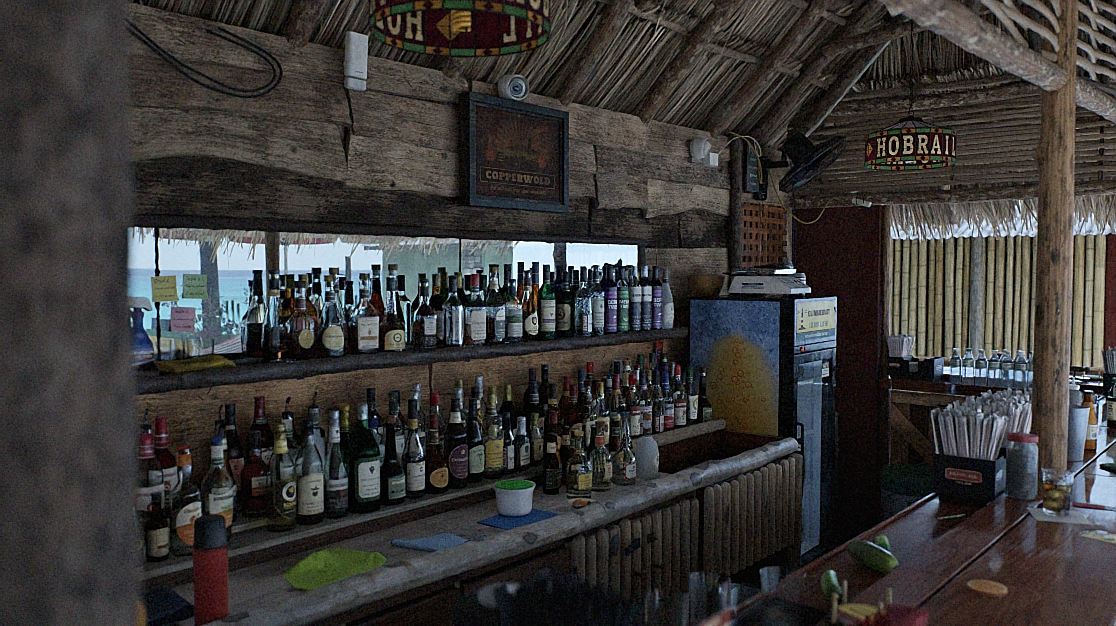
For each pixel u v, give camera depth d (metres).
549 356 3.997
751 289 4.380
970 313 8.055
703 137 4.960
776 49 4.763
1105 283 7.789
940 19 1.628
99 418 0.507
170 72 2.664
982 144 4.999
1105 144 4.581
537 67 3.958
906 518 2.361
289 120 2.977
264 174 2.929
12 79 0.471
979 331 7.986
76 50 0.489
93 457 0.505
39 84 0.476
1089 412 3.049
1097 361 7.740
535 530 2.723
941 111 5.120
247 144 2.848
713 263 5.060
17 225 0.472
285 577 2.411
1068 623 1.562
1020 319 8.149
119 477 0.524
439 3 1.812
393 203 3.327
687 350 4.868
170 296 2.636
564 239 3.991
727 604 3.880
